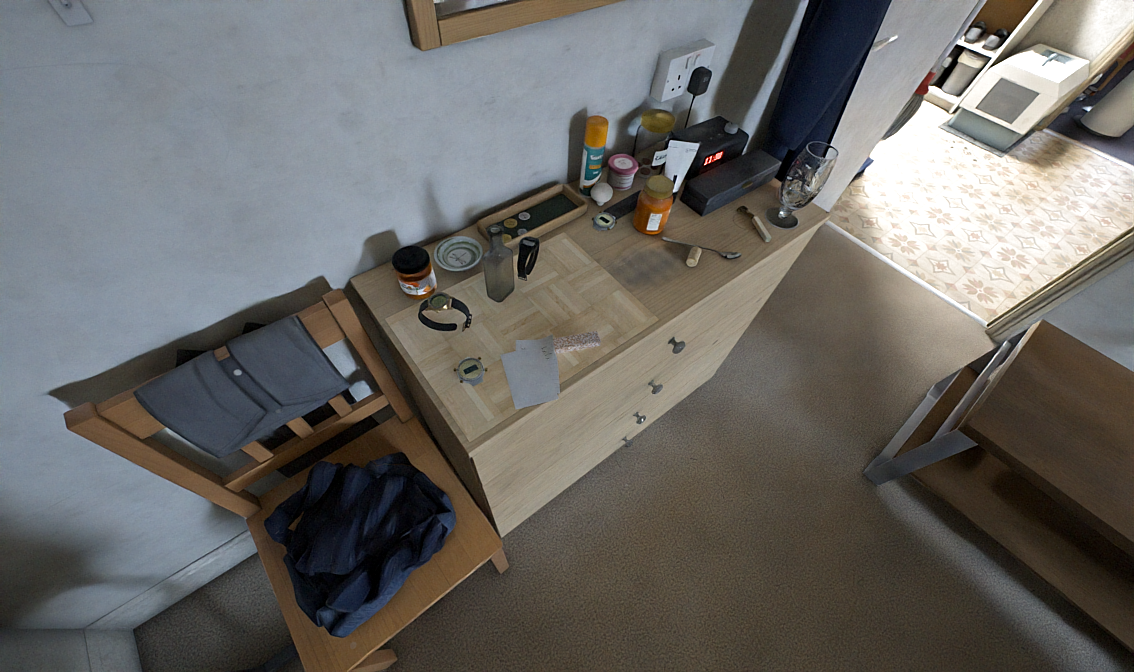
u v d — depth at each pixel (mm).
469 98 716
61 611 969
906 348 1841
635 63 885
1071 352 1301
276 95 553
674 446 1542
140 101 480
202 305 683
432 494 890
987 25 2853
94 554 910
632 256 887
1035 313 1734
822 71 918
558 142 906
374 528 787
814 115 977
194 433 684
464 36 620
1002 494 1339
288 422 841
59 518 795
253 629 1185
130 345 657
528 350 745
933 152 2705
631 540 1362
